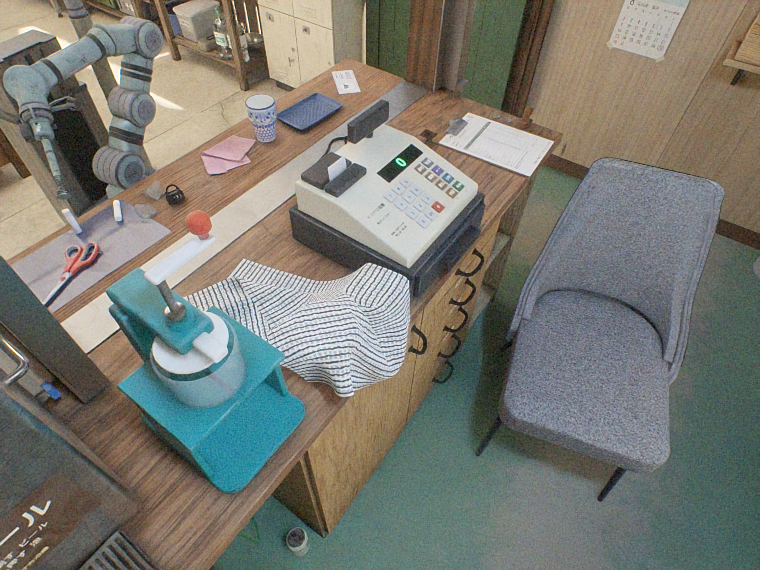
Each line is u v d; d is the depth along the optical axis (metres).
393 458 1.744
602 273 1.564
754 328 2.158
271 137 1.440
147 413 0.709
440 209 1.068
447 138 1.483
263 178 1.338
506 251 1.964
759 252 2.470
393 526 1.599
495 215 1.268
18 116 1.374
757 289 2.308
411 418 1.844
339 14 2.761
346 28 2.868
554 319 1.540
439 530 1.594
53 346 0.782
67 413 0.886
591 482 1.706
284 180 1.334
